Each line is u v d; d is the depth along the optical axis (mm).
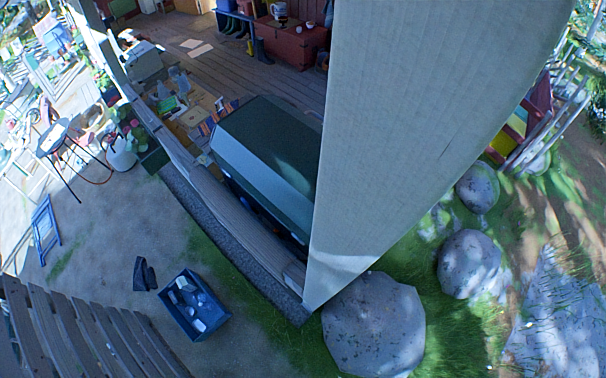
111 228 1892
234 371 1405
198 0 3778
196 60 3107
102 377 629
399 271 1588
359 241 246
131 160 2139
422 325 1327
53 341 521
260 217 1858
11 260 1603
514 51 53
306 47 2566
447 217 1954
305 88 2717
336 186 206
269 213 1004
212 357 1446
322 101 2608
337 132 157
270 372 1412
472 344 1422
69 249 1763
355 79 117
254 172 891
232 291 1686
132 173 2178
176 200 2036
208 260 1793
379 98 114
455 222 1930
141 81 1637
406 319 1287
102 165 2239
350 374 1399
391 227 185
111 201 2026
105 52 1217
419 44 79
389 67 98
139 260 1763
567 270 1426
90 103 2818
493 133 81
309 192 805
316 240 349
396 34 83
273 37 2737
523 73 55
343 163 176
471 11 55
